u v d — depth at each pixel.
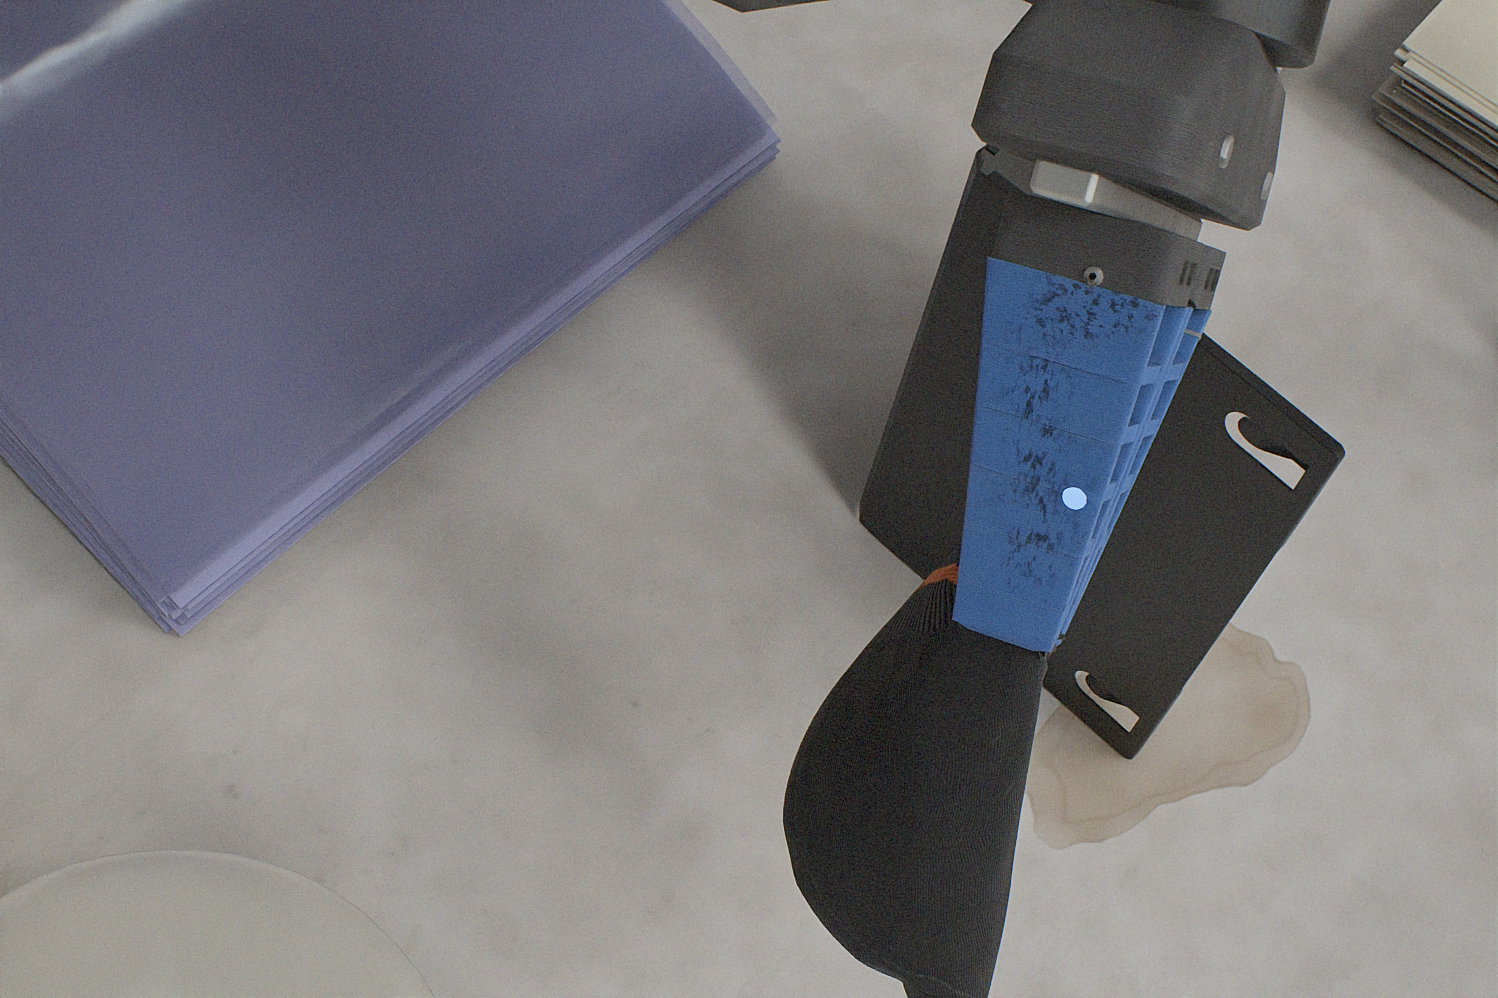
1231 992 0.622
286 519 0.678
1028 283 0.314
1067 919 0.633
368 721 0.657
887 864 0.390
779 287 0.764
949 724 0.372
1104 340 0.313
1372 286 0.786
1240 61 0.285
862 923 0.398
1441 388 0.760
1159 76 0.272
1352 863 0.648
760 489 0.713
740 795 0.650
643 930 0.624
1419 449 0.743
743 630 0.682
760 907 0.630
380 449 0.696
